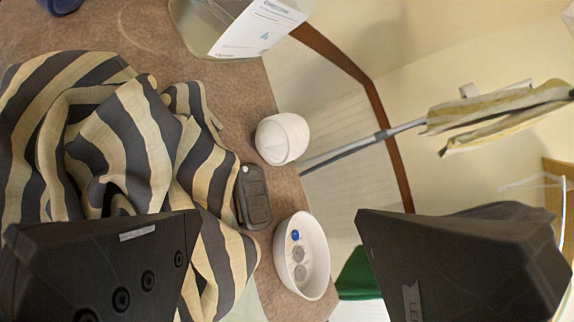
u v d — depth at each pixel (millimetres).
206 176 176
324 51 559
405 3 378
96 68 97
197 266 120
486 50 555
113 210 92
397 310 57
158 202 100
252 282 180
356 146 748
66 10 52
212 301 122
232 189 191
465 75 660
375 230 85
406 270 58
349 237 1171
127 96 89
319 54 590
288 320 196
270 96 298
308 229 257
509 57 482
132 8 130
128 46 130
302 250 245
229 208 189
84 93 80
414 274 53
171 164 104
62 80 68
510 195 585
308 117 1228
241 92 250
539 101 175
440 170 814
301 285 225
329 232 1256
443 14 420
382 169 999
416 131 864
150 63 151
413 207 907
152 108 97
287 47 506
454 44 642
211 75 215
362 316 1172
